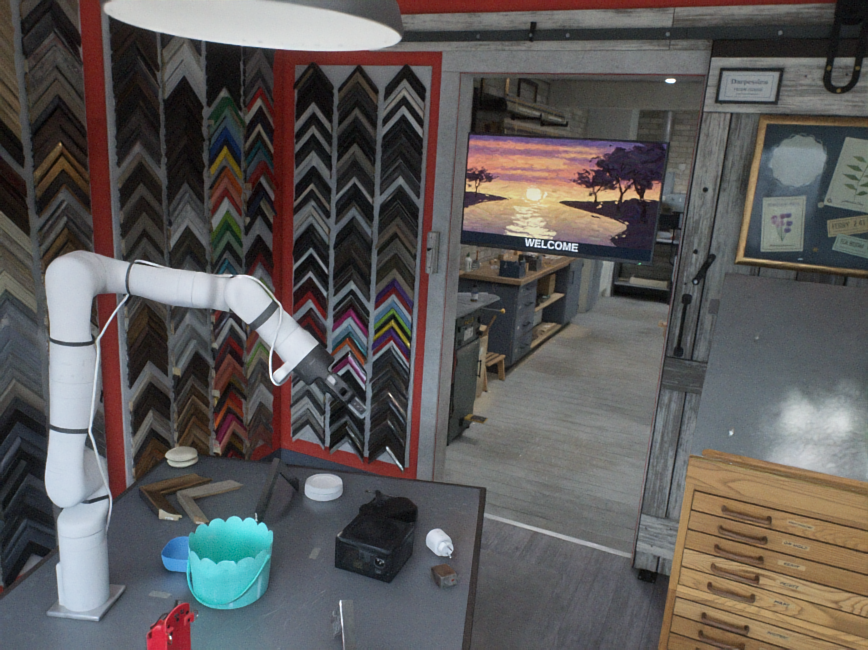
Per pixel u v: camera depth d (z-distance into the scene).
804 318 2.448
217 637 1.441
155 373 3.155
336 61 3.510
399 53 3.358
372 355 3.764
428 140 3.386
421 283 3.562
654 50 2.864
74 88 2.539
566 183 2.947
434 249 3.407
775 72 2.647
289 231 3.843
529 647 2.766
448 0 3.204
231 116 3.311
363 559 1.669
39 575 1.606
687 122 9.949
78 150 2.600
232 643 1.427
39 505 2.692
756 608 2.201
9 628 1.430
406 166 3.431
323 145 3.605
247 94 3.381
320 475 2.104
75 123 2.566
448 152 3.336
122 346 2.959
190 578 1.630
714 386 2.333
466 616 1.556
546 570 3.276
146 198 2.922
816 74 2.599
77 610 1.476
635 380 6.339
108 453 2.998
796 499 2.080
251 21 0.871
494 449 4.635
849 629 2.097
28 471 2.586
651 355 7.225
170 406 3.243
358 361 3.803
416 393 3.709
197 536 1.613
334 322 3.814
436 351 3.585
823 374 2.280
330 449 3.999
